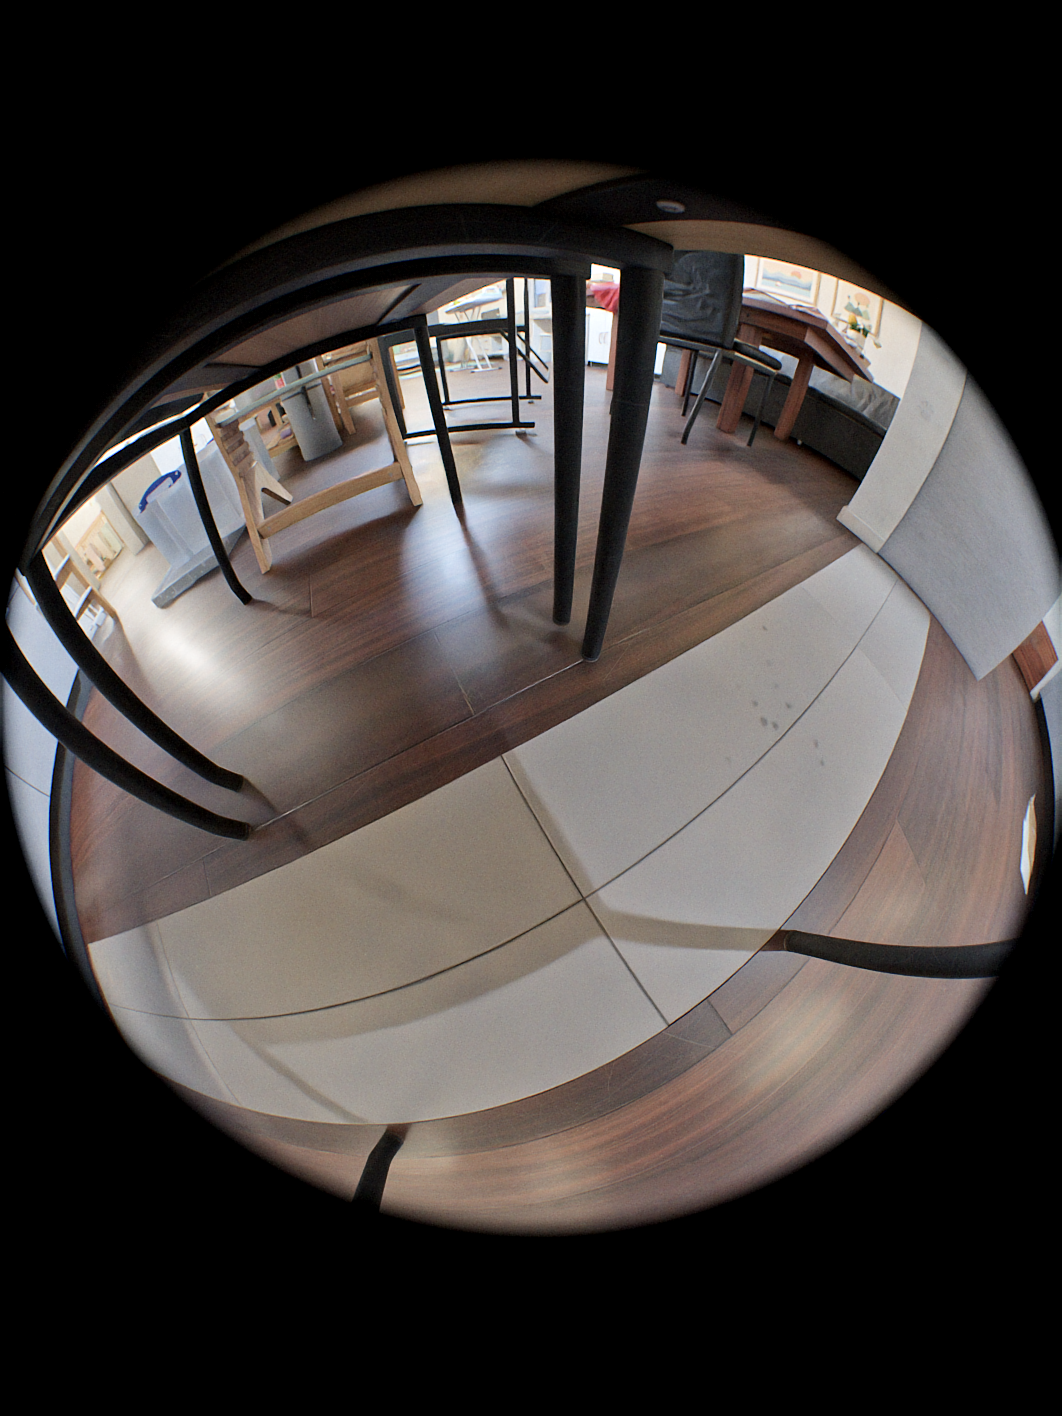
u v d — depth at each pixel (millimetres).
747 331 604
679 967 225
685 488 667
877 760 313
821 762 319
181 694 379
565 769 328
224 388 171
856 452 990
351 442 1027
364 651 409
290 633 434
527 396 1152
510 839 292
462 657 400
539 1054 183
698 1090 140
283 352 174
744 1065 147
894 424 315
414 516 589
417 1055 175
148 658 436
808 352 680
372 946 233
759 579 490
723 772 321
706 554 518
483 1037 192
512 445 807
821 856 262
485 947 241
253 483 479
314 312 92
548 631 420
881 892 220
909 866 225
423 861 280
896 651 419
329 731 349
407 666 394
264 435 2255
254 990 178
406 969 225
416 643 413
